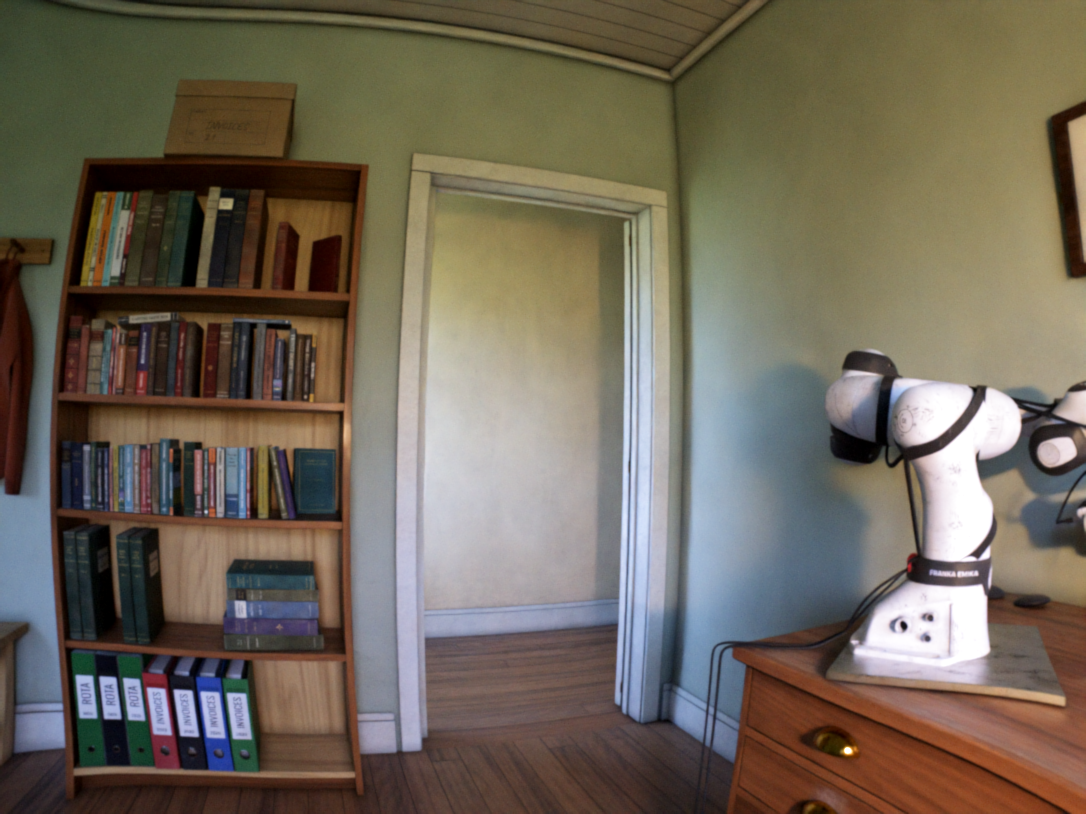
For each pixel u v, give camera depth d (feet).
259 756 5.481
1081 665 2.214
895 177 4.745
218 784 5.223
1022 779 1.525
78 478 4.941
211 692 5.144
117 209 5.124
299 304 5.941
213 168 5.504
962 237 4.114
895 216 4.788
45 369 5.601
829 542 5.513
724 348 7.281
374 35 6.983
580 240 12.800
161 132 6.099
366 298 6.883
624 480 8.528
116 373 5.140
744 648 3.044
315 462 6.226
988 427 2.456
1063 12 3.237
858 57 4.979
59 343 4.834
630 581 8.163
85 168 4.926
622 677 8.309
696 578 7.604
